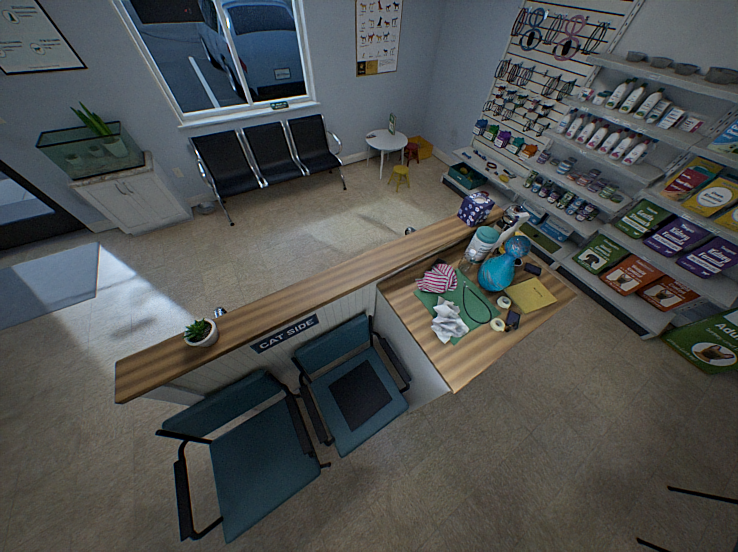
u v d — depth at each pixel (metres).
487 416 1.770
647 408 1.850
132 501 1.422
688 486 1.578
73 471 1.489
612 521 1.462
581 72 2.116
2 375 1.790
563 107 2.321
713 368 1.974
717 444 1.728
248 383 1.078
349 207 3.145
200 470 1.519
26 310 2.098
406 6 2.714
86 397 1.729
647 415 1.821
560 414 1.799
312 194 3.277
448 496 1.497
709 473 1.624
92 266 2.405
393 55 2.997
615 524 1.454
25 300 2.154
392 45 2.910
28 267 2.364
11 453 1.527
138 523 1.370
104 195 2.223
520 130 2.732
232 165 2.737
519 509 1.475
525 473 1.581
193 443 1.598
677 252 1.995
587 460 1.638
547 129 2.506
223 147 2.610
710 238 1.883
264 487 1.150
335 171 3.643
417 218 3.073
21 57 1.698
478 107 3.089
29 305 2.126
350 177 3.564
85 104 2.006
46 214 2.451
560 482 1.561
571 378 1.960
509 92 2.552
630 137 1.887
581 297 2.448
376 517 1.427
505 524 1.433
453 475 1.559
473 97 3.092
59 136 2.055
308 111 2.952
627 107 1.870
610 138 1.982
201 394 1.020
